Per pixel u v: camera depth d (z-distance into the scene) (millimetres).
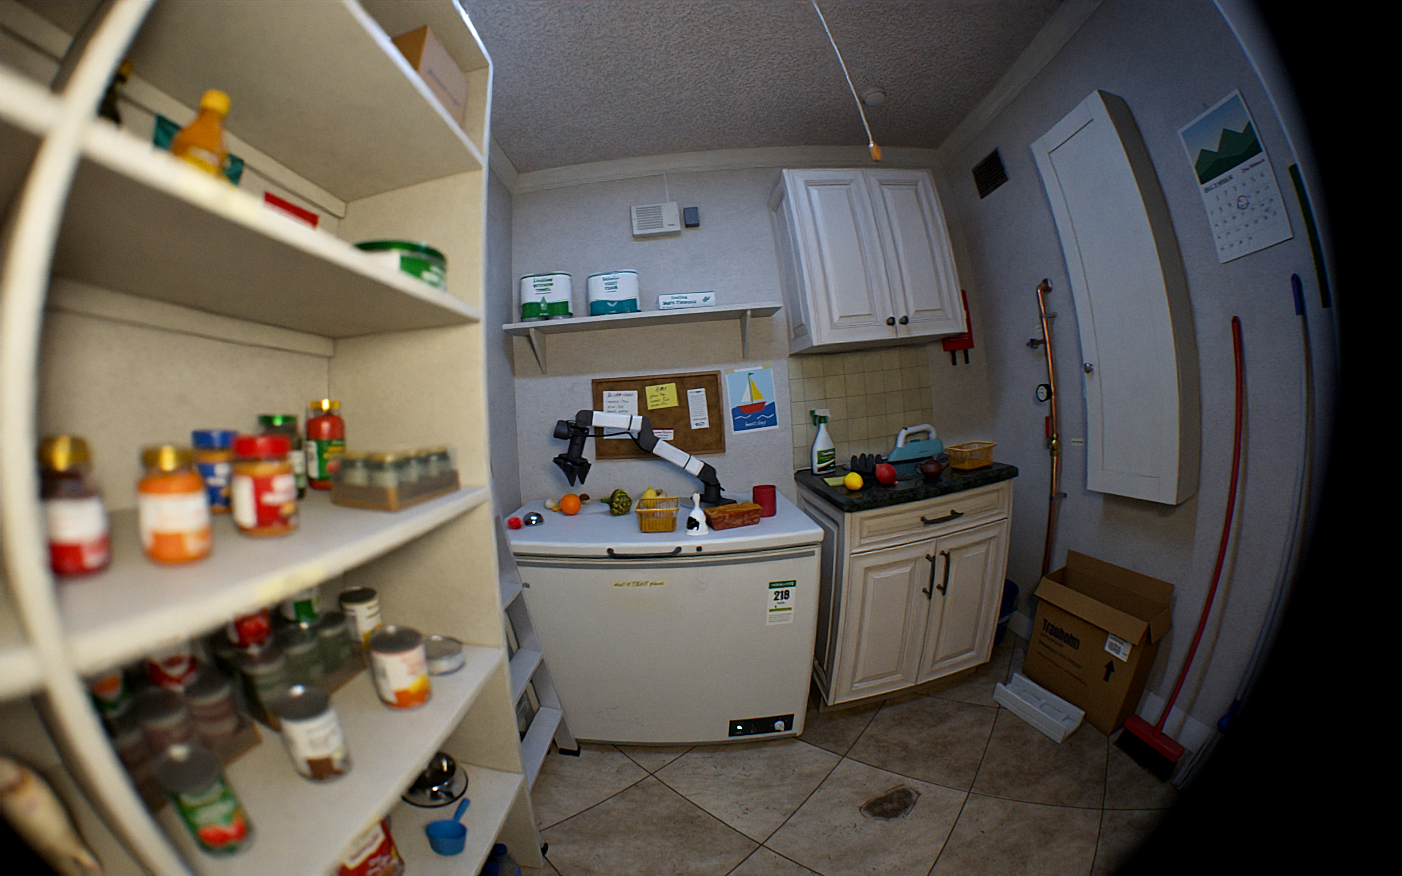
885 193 1471
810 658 1032
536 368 2002
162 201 220
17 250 99
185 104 439
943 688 984
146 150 182
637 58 1313
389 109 598
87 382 322
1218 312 336
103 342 351
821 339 1457
